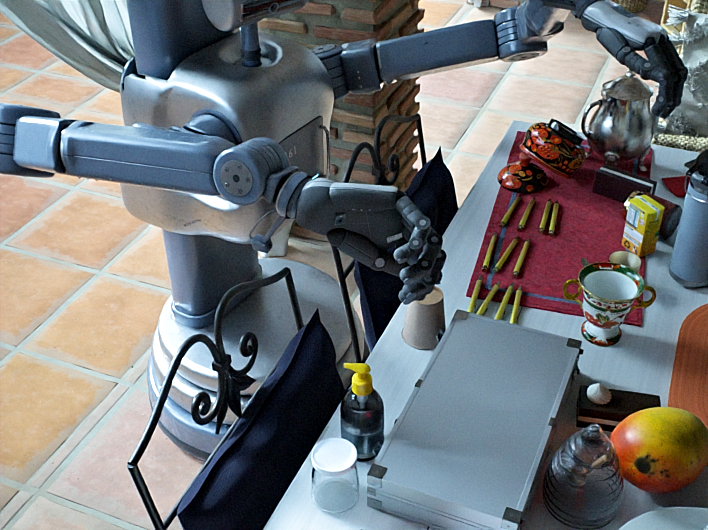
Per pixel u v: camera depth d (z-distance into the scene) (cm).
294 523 123.6
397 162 187.5
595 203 189.7
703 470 124.4
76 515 220.1
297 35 275.1
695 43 262.5
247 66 194.2
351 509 125.5
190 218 205.1
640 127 191.6
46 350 269.7
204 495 121.9
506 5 498.8
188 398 224.9
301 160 202.0
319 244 314.4
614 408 135.5
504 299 161.7
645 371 148.1
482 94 412.1
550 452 133.0
